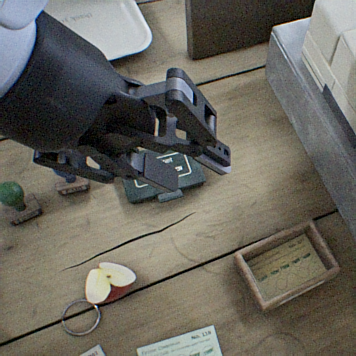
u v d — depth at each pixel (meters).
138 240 0.633
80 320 0.584
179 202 0.662
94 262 0.613
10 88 0.281
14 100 0.279
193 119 0.344
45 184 0.640
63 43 0.293
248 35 0.761
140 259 0.624
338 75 0.585
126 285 0.560
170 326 0.599
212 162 0.402
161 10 0.782
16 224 0.613
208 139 0.367
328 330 0.630
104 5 0.759
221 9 0.690
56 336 0.573
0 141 0.658
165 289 0.615
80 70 0.300
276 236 0.633
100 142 0.361
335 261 0.633
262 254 0.646
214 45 0.746
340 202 0.673
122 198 0.651
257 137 0.722
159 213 0.652
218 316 0.613
